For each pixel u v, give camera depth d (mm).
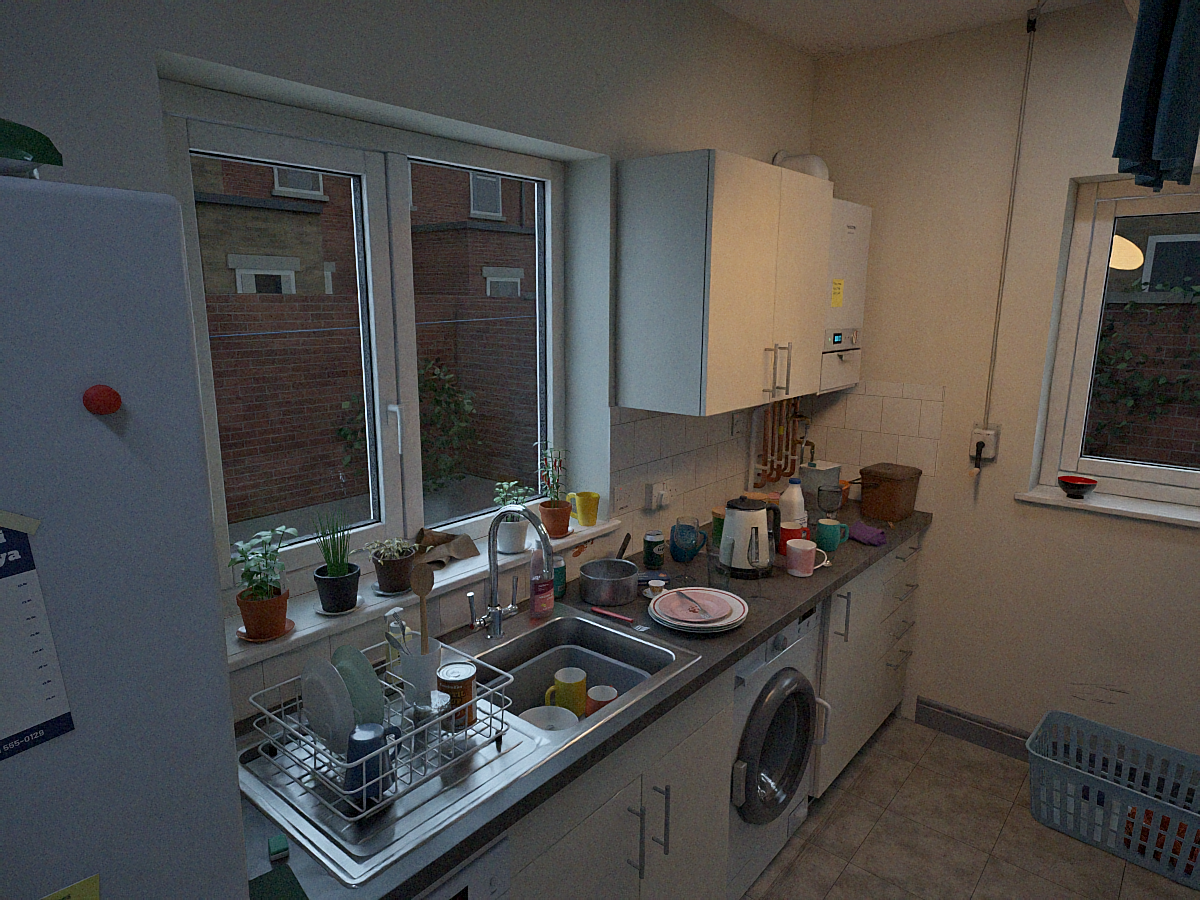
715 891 2017
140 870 768
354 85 1542
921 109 2820
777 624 2008
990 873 2363
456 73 1728
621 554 2271
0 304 620
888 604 2853
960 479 2928
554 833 1437
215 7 1327
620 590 2080
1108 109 2471
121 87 1237
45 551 667
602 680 1888
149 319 704
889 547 2650
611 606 2086
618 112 2172
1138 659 2649
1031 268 2671
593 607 2056
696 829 1886
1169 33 1156
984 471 2869
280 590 1617
